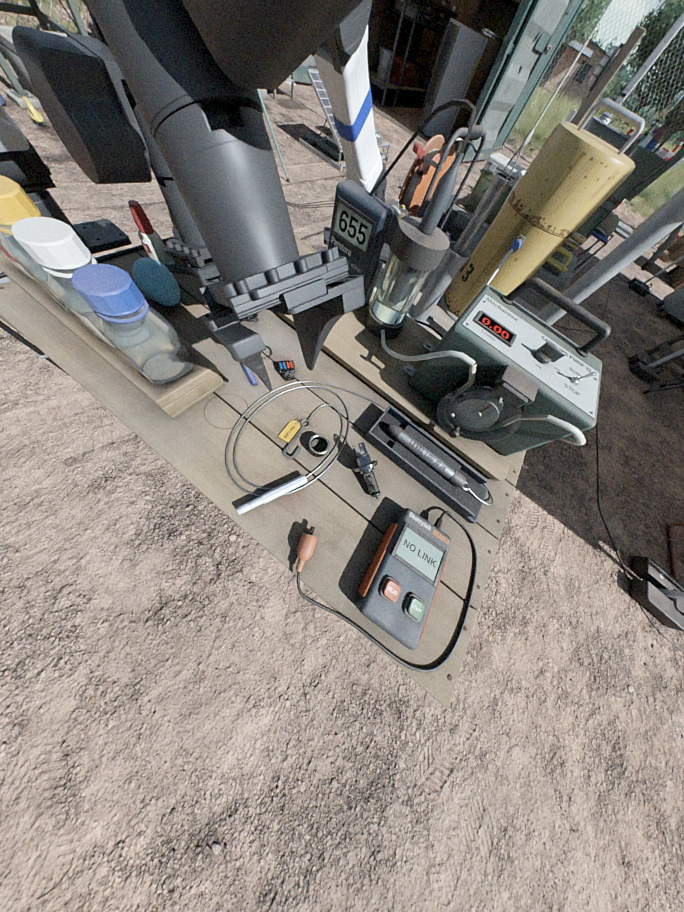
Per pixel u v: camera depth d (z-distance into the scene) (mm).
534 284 313
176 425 303
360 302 146
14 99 1435
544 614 924
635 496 1338
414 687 727
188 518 768
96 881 472
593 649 913
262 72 76
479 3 3723
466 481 361
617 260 445
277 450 321
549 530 1096
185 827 523
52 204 327
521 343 305
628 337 2253
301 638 710
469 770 678
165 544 725
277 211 116
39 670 565
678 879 690
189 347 304
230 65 74
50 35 161
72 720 547
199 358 300
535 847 645
